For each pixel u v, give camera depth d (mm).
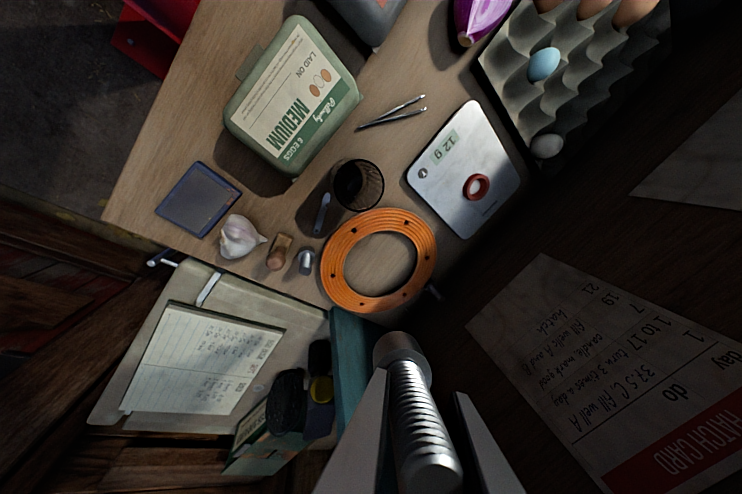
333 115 229
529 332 323
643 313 247
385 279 443
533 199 436
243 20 227
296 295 401
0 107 720
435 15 269
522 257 392
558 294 319
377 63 275
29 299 618
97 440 486
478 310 404
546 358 293
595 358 258
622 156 351
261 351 421
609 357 250
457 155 344
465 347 387
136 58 743
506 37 278
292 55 199
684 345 216
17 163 788
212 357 395
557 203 394
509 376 314
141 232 288
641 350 235
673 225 267
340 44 257
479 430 64
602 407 236
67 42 697
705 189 260
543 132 366
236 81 247
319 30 246
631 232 294
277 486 555
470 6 233
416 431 61
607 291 280
